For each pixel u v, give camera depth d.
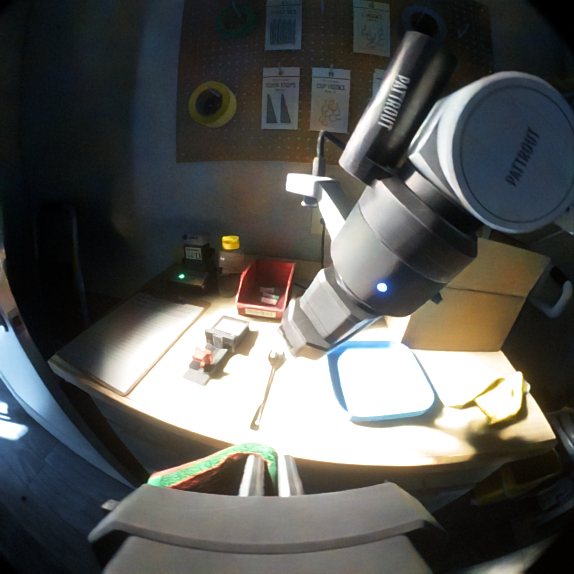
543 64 0.249
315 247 0.703
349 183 0.603
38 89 0.600
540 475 0.460
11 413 0.868
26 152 0.760
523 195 0.059
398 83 0.090
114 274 0.933
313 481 0.351
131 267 0.892
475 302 0.377
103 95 0.598
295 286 0.692
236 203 0.695
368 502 0.054
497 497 0.491
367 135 0.116
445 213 0.105
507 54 0.293
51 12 0.401
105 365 0.365
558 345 0.605
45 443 0.807
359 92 0.471
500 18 0.237
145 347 0.422
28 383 0.516
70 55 0.521
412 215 0.109
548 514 0.330
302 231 0.691
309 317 0.200
